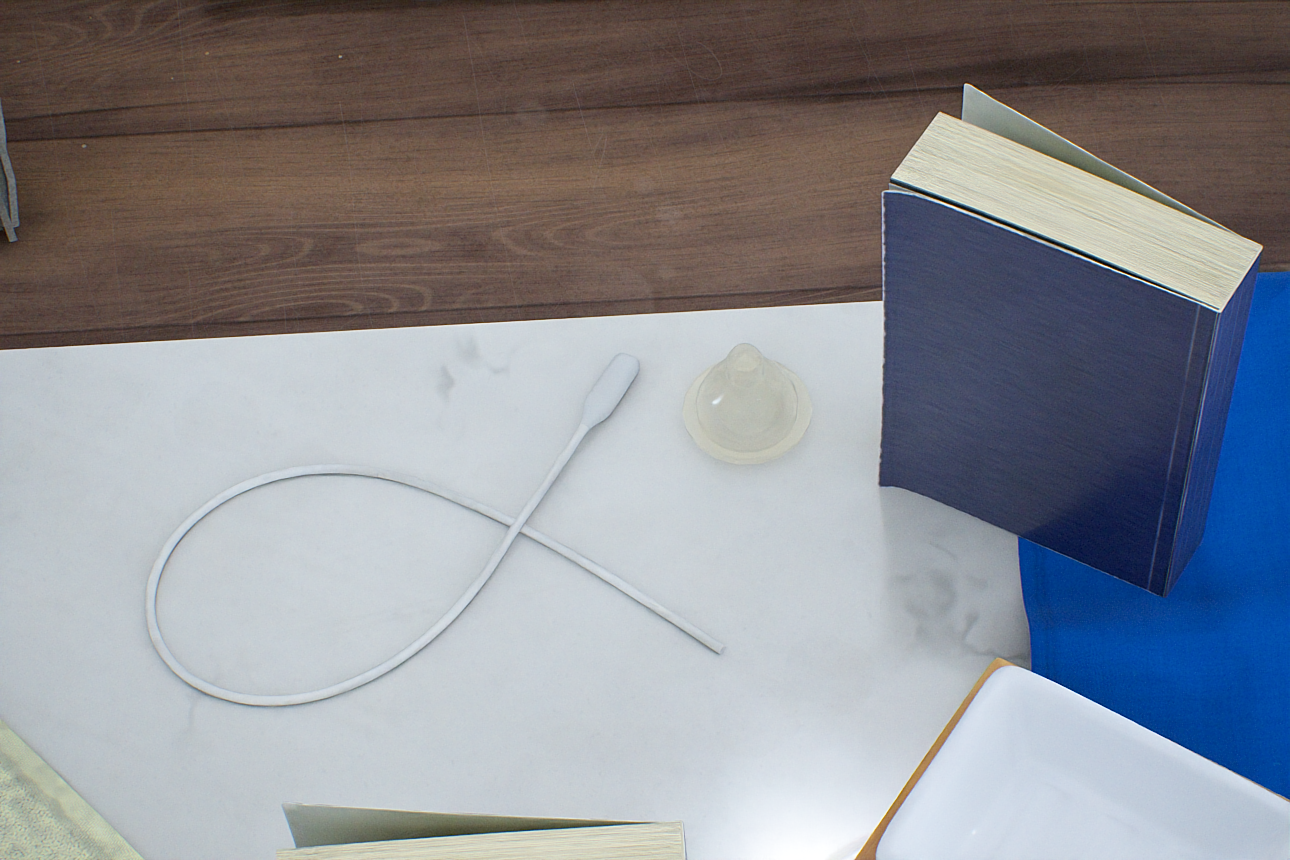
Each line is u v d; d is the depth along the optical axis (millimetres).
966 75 2353
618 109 2351
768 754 1016
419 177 2323
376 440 1094
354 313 2255
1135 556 1027
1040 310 937
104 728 1034
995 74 2353
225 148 2348
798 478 1076
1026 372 971
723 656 1038
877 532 1062
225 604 1059
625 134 2337
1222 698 1017
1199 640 1021
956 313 964
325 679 1040
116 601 1061
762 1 2405
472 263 2275
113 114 2372
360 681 1036
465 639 1046
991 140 929
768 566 1057
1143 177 2290
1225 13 2376
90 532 1078
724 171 2313
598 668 1038
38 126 2369
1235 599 1033
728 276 2258
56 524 1080
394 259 2281
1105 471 994
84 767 1026
